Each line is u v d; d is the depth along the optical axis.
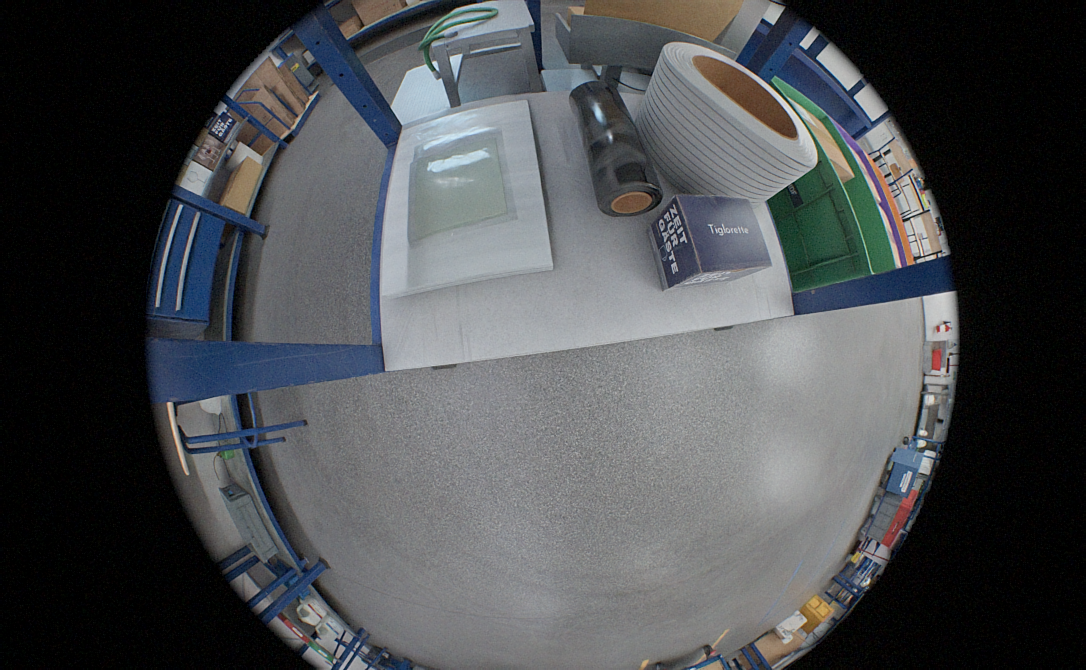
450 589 0.612
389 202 0.325
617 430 0.640
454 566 0.619
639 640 0.592
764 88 0.174
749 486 0.630
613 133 0.269
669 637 0.589
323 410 0.638
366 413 0.639
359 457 0.633
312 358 0.198
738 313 0.350
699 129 0.222
